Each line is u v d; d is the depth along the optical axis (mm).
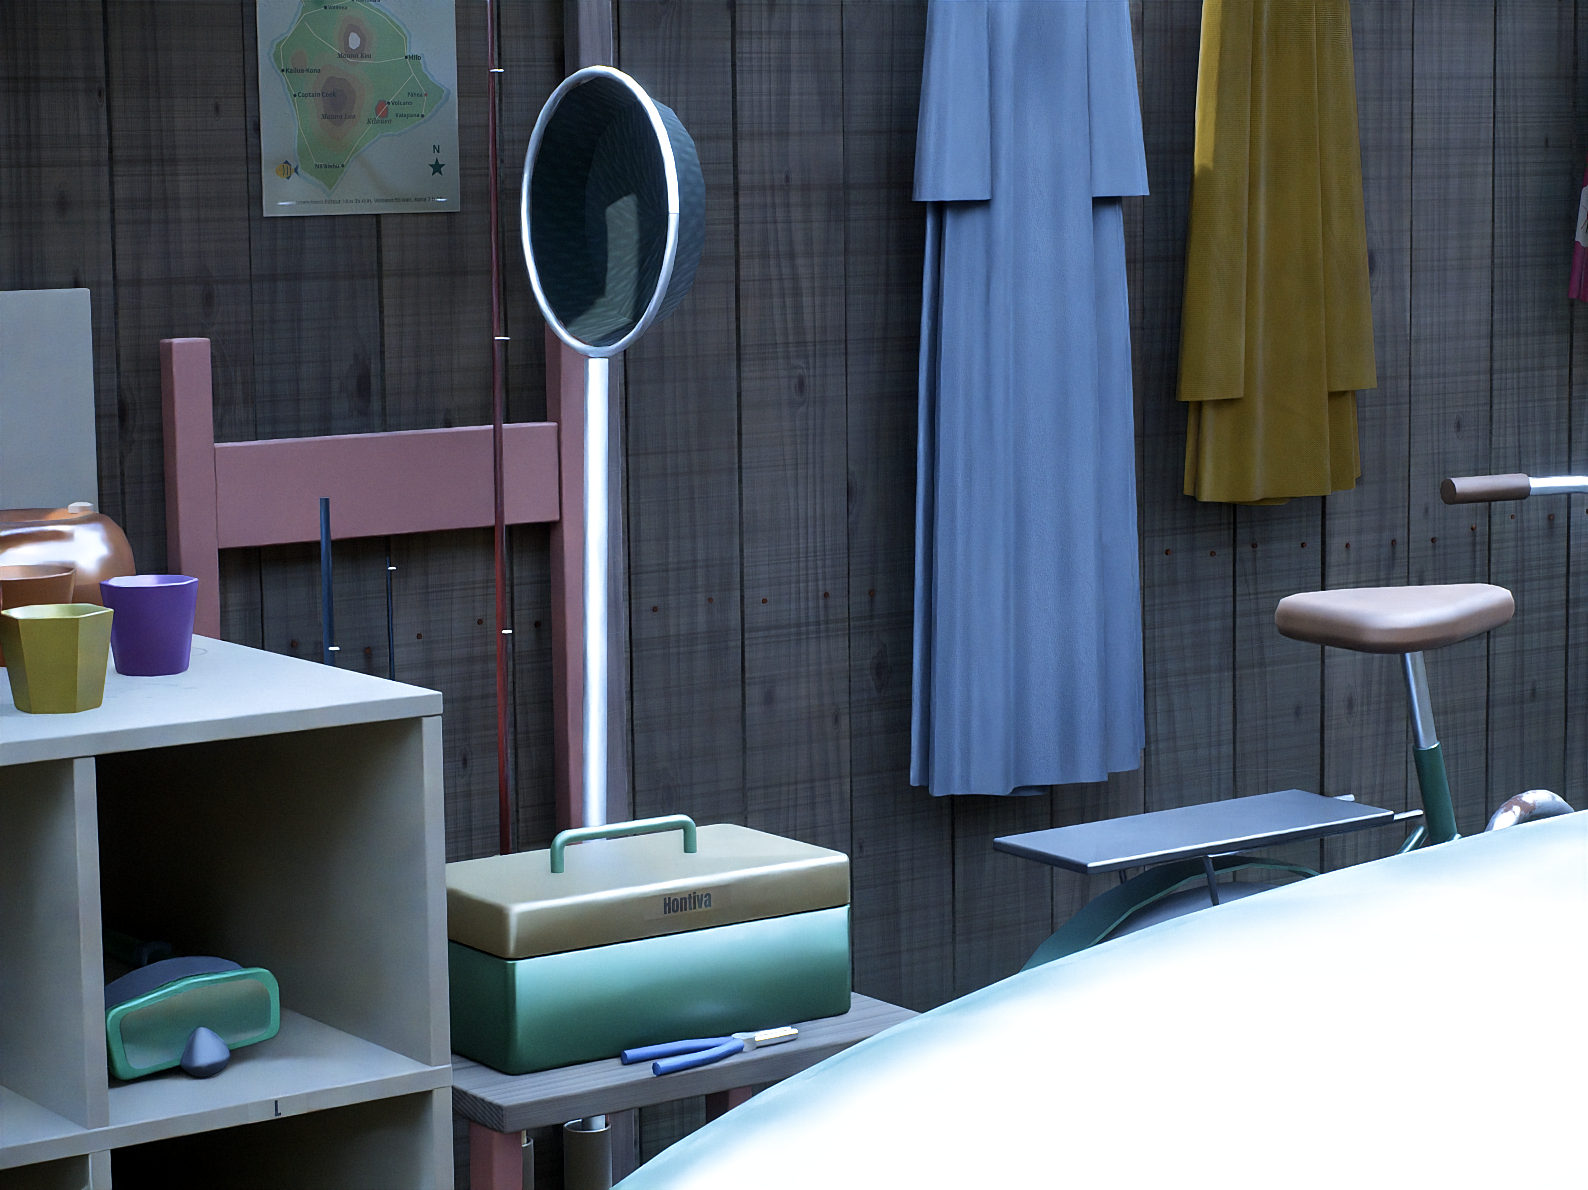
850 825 3899
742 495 3771
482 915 3038
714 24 3691
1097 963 1607
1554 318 4452
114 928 3325
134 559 3376
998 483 3835
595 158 3553
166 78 3347
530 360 3605
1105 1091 1411
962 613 3851
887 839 3924
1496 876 1699
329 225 3459
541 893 3056
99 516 3156
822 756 3863
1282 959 1577
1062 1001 1543
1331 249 4095
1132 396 3974
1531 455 4452
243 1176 3145
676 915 3101
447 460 3507
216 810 3126
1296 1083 1400
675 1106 3795
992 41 3789
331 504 3438
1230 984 1544
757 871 3149
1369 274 4262
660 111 3404
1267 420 4091
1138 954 1615
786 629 3819
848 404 3837
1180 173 4079
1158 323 4081
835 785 3877
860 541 3864
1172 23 4050
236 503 3379
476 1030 3063
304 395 3461
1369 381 4151
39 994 2731
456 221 3538
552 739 3663
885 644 3897
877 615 3887
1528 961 1545
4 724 2686
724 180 3717
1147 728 4131
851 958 3913
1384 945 1587
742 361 3753
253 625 3455
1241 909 1685
